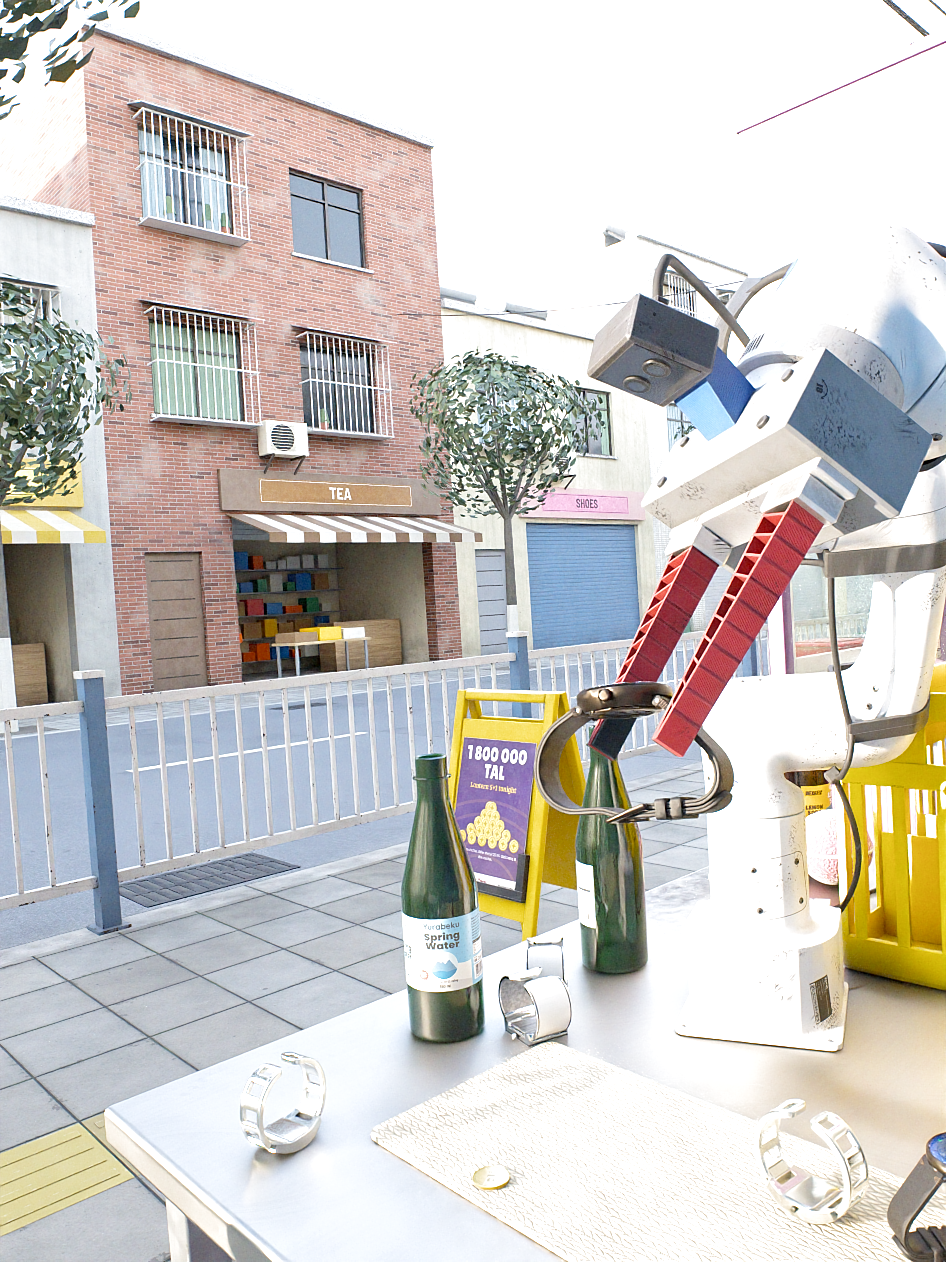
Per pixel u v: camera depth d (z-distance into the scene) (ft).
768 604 1.224
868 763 2.529
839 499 1.238
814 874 3.664
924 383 1.426
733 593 1.258
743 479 1.351
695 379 1.360
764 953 2.438
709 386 1.363
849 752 2.436
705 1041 2.490
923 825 3.284
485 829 8.879
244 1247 1.816
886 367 1.367
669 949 3.159
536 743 8.614
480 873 8.821
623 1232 1.734
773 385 1.326
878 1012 2.586
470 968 2.590
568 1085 2.289
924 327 1.400
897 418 1.266
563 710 8.649
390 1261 1.708
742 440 1.303
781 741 2.488
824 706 2.485
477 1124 2.138
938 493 2.153
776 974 2.435
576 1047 2.504
